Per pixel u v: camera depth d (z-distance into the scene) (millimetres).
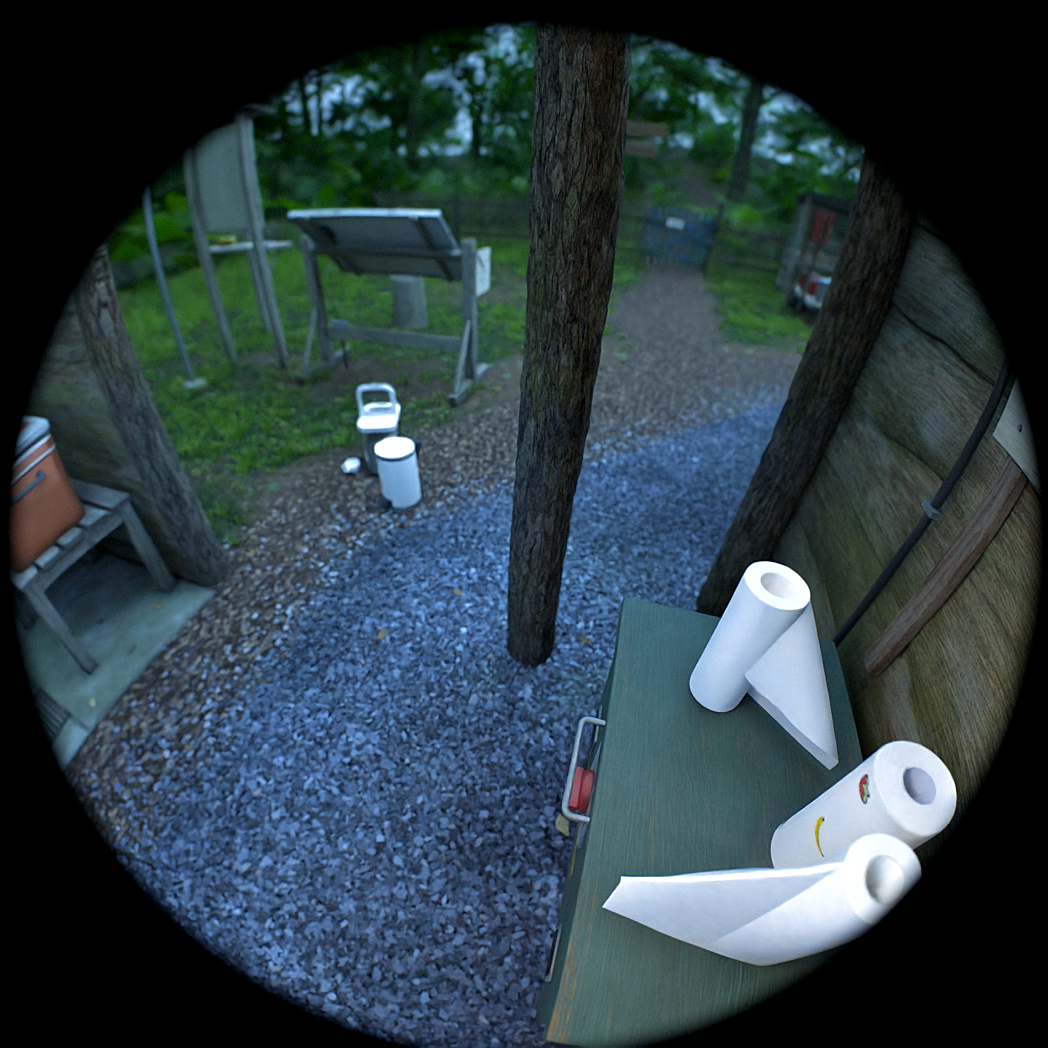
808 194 5696
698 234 7267
